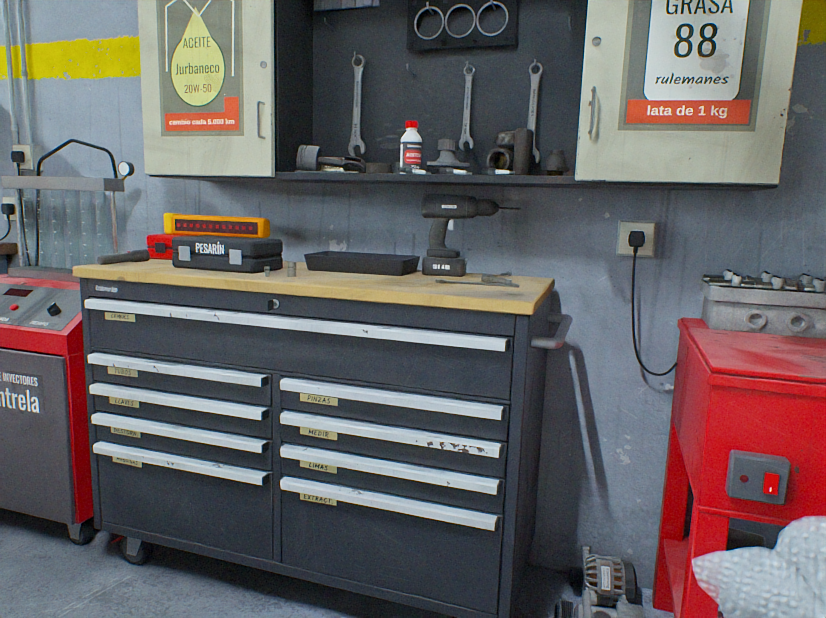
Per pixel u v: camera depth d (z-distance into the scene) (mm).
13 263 2420
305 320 1454
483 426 1367
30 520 2082
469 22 1713
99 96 2170
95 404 1726
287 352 1500
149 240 1901
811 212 1533
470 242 1821
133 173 2045
